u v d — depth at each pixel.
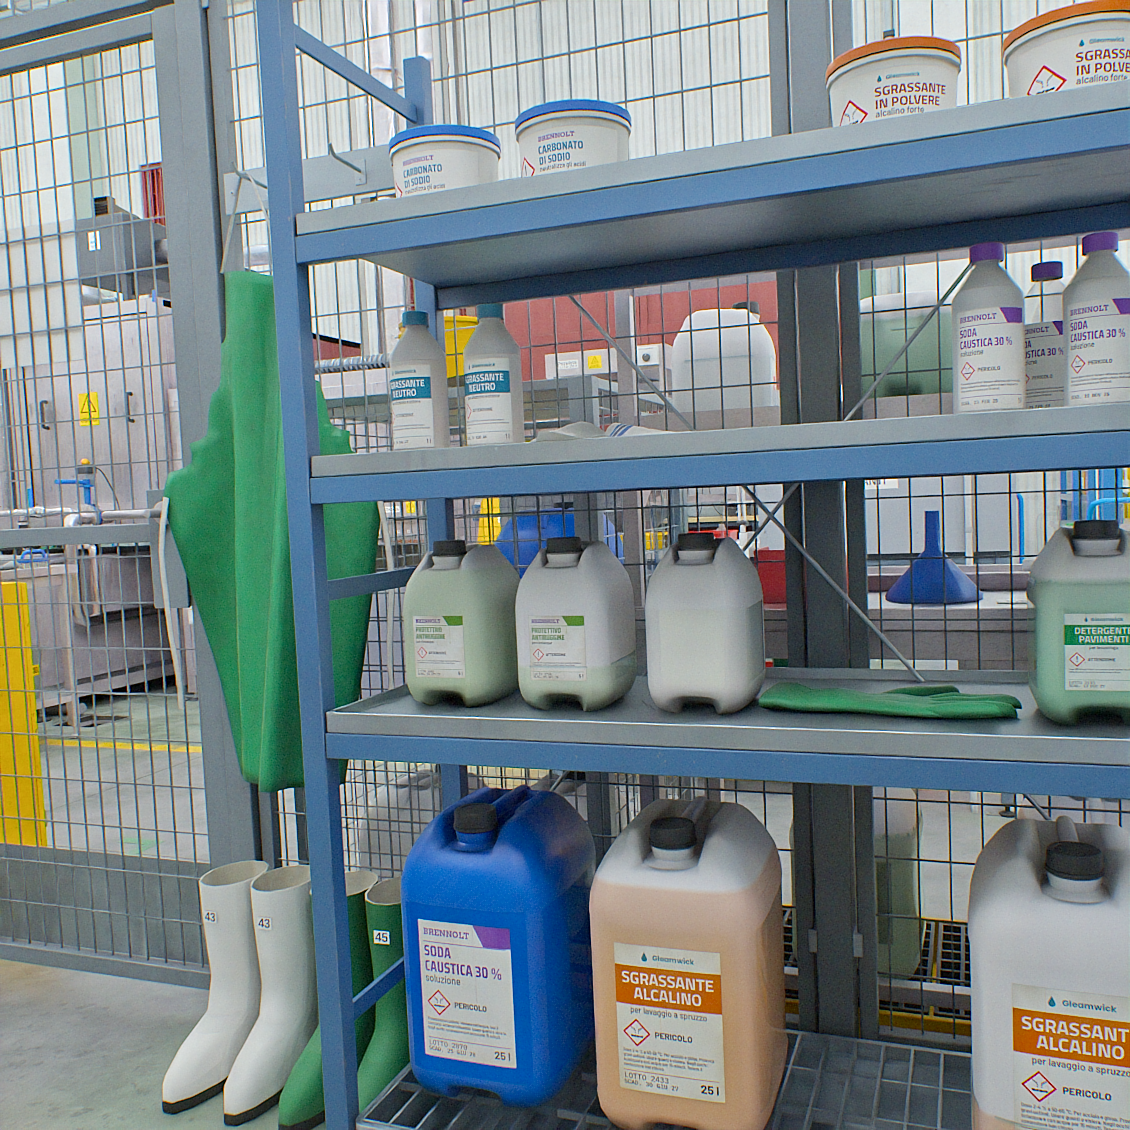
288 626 1.958
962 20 7.339
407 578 1.808
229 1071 1.986
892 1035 1.778
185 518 2.092
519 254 1.665
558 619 1.528
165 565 2.085
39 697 5.186
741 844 1.501
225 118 2.098
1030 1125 1.309
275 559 1.950
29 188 10.867
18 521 6.263
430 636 1.609
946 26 7.377
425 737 1.483
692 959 1.440
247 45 9.830
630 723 1.374
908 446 1.228
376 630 2.277
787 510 1.771
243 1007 2.035
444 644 1.601
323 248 1.479
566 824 1.687
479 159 1.574
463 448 1.427
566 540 1.543
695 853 1.519
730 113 8.339
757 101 8.254
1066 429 1.169
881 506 3.416
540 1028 1.554
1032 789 1.210
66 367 6.268
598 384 2.023
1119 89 1.125
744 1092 1.441
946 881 2.850
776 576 1.971
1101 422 1.156
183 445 2.194
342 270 9.663
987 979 1.324
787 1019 1.845
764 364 1.940
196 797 4.043
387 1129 1.555
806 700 1.461
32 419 6.391
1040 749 1.203
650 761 1.368
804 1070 1.665
